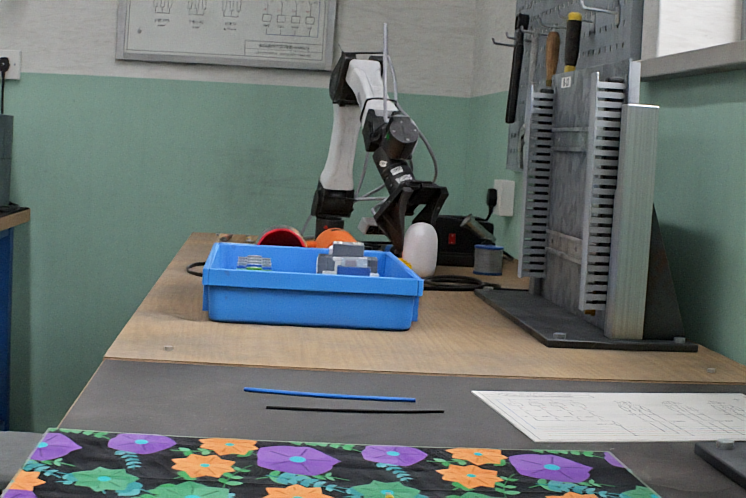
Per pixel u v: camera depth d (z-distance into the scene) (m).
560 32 2.563
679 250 1.827
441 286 2.167
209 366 1.286
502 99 3.263
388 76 3.740
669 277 1.600
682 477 0.932
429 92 3.756
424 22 3.739
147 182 3.693
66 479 0.818
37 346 3.696
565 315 1.808
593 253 1.732
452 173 3.781
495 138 3.334
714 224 1.687
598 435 1.063
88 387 1.133
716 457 0.962
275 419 1.060
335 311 1.608
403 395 1.200
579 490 0.878
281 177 3.732
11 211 3.377
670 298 1.602
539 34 2.615
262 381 1.225
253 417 1.061
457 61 3.757
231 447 0.945
